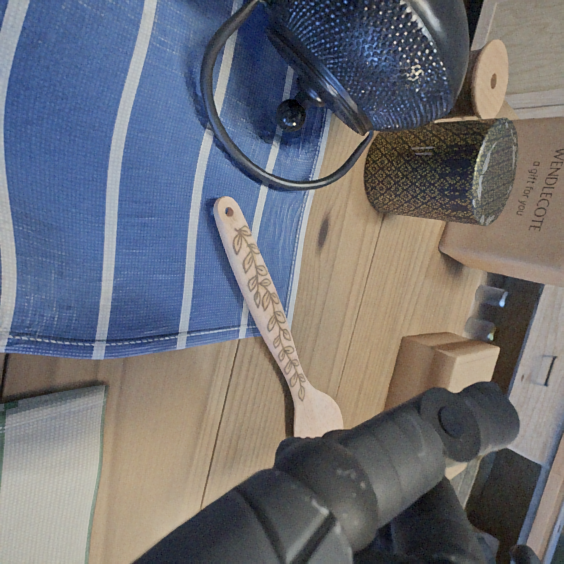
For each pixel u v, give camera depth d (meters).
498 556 1.863
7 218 0.164
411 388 0.417
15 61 0.154
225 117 0.221
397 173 0.293
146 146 0.195
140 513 0.250
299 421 0.319
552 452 1.364
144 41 0.183
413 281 0.417
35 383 0.189
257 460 0.315
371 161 0.311
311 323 0.319
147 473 0.246
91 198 0.184
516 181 0.388
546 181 0.369
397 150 0.294
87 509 0.221
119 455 0.229
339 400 0.375
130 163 0.192
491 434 0.075
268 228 0.262
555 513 1.422
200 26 0.199
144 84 0.188
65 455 0.204
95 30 0.169
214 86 0.212
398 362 0.430
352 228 0.325
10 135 0.158
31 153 0.164
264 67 0.230
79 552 0.224
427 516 0.065
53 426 0.196
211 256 0.237
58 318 0.187
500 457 1.902
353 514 0.053
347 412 0.391
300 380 0.303
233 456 0.295
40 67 0.160
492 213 0.279
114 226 0.194
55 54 0.162
